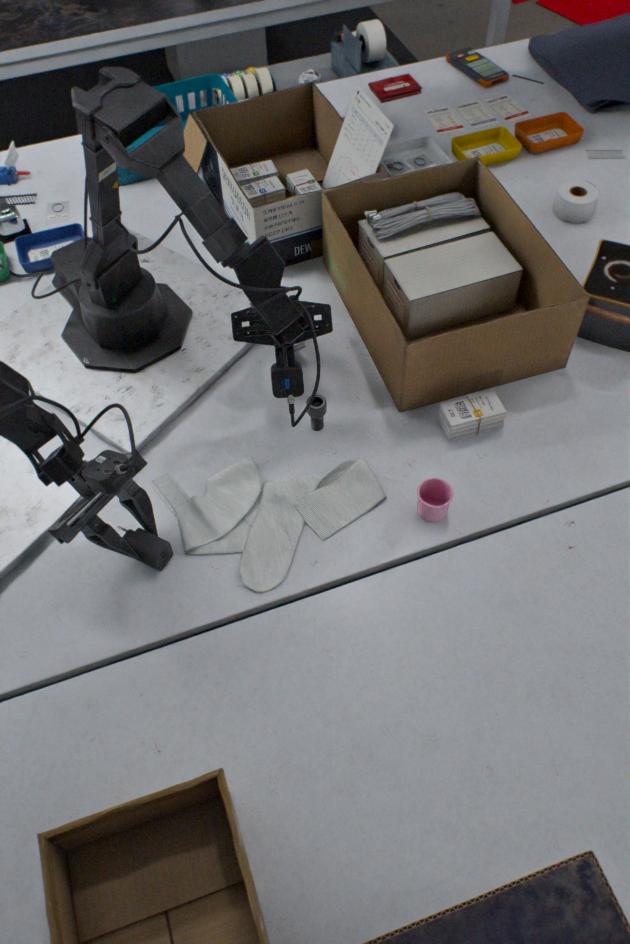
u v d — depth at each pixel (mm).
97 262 1143
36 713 942
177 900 813
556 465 1139
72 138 1674
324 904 816
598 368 1249
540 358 1208
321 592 1094
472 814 864
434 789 880
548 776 885
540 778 884
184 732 924
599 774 885
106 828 830
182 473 1146
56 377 1243
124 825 842
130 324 1224
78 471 966
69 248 1347
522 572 1038
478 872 830
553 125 1648
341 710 935
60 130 2903
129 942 796
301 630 997
